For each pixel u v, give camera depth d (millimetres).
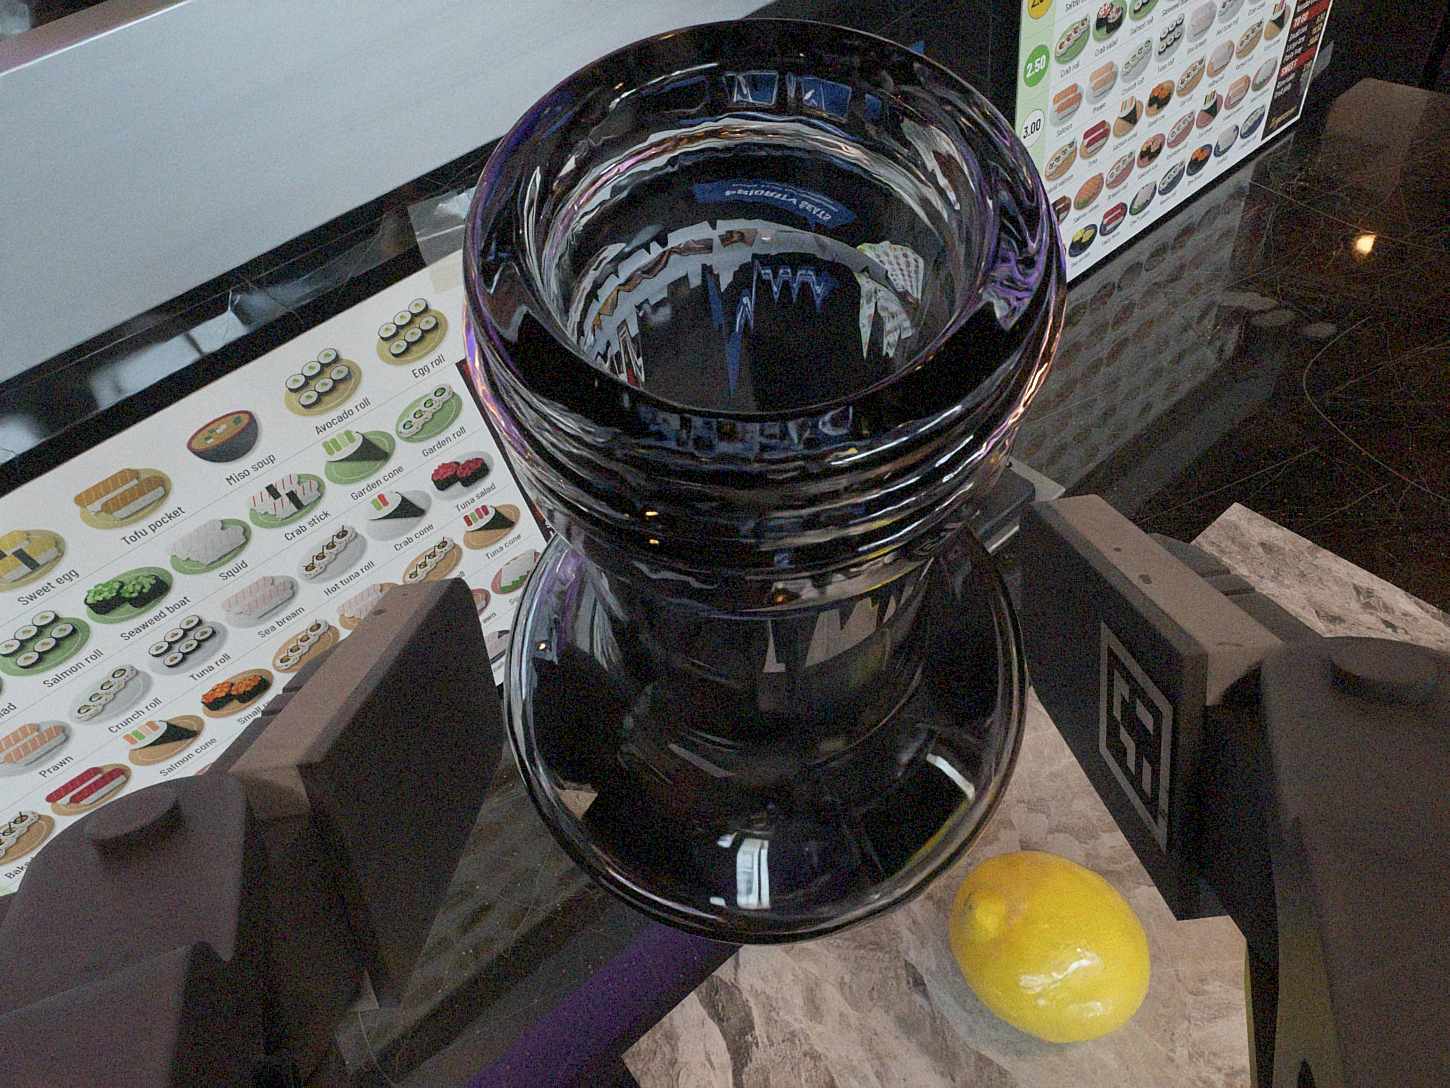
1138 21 524
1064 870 316
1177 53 564
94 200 259
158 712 367
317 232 320
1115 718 75
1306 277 593
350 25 276
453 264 345
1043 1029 304
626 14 327
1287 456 500
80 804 367
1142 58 545
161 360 310
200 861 53
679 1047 358
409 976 73
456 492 401
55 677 334
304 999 61
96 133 252
